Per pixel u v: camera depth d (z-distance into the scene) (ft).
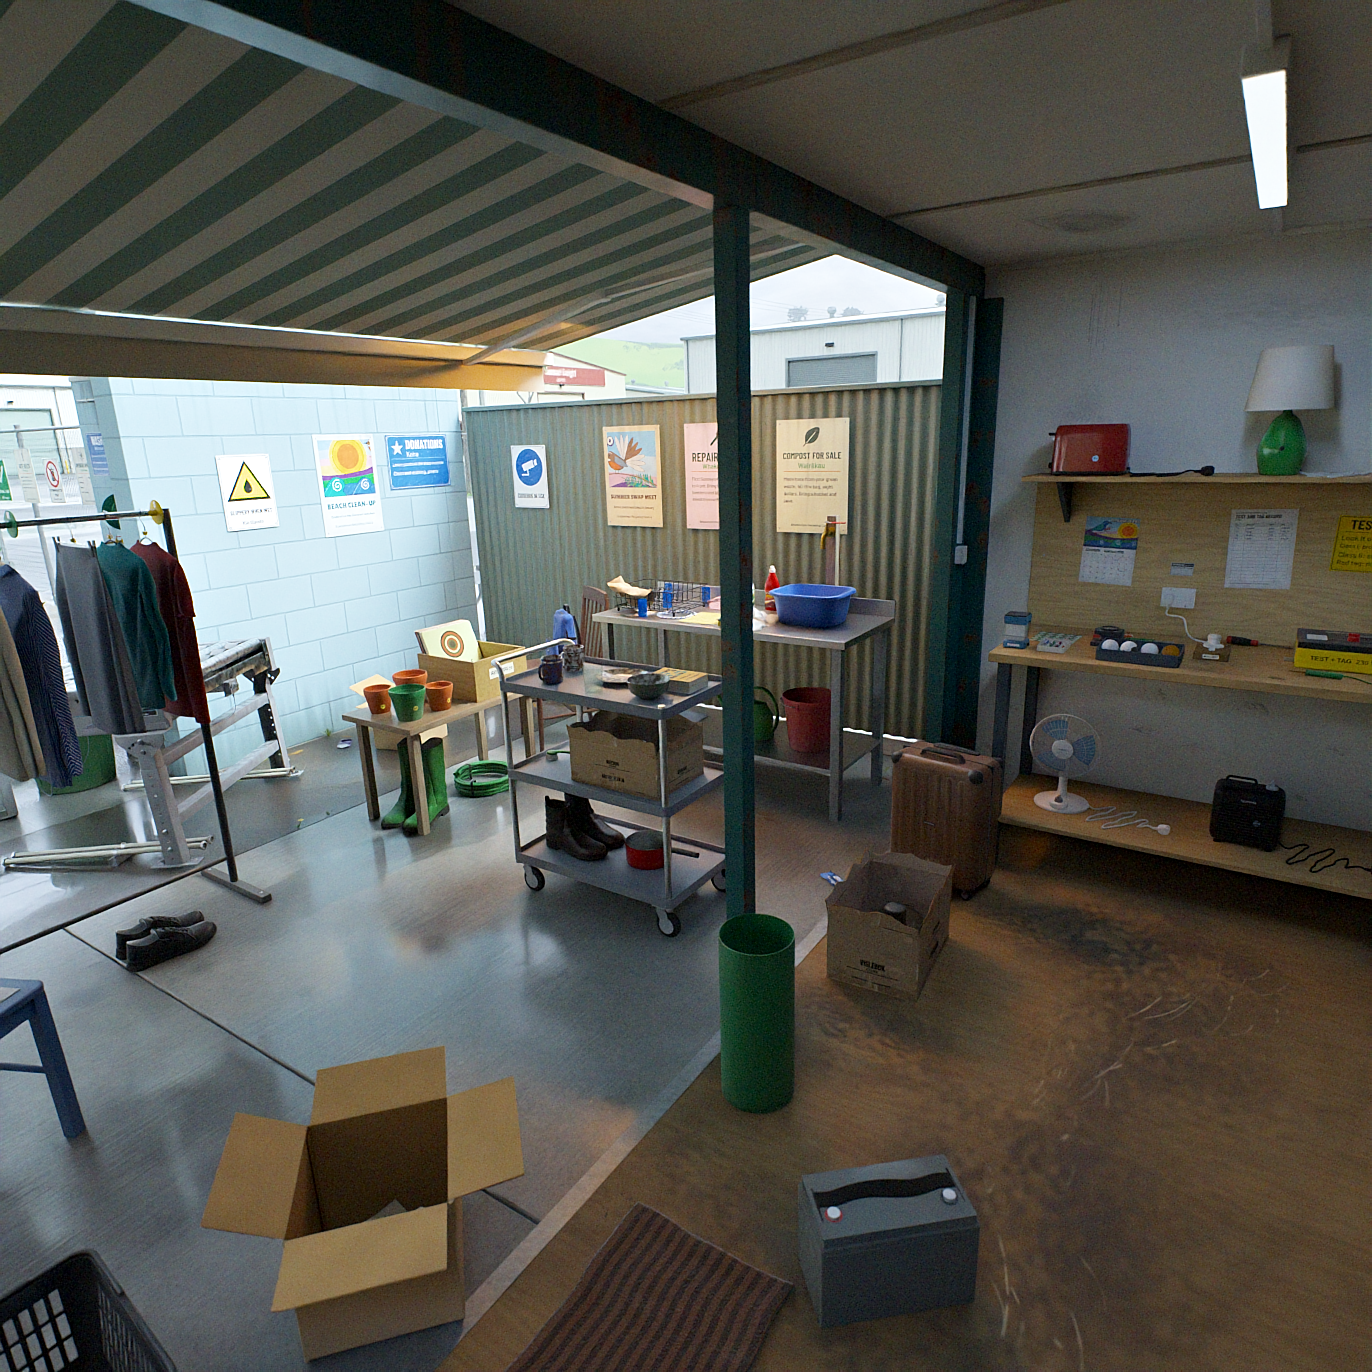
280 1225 5.440
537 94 4.786
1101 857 11.858
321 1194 6.428
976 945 9.929
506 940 10.303
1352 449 10.086
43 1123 7.694
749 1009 7.279
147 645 9.975
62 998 9.452
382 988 9.462
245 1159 5.771
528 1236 6.458
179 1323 5.896
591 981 9.477
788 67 5.059
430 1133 6.552
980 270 11.561
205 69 5.589
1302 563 10.559
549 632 19.791
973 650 13.000
